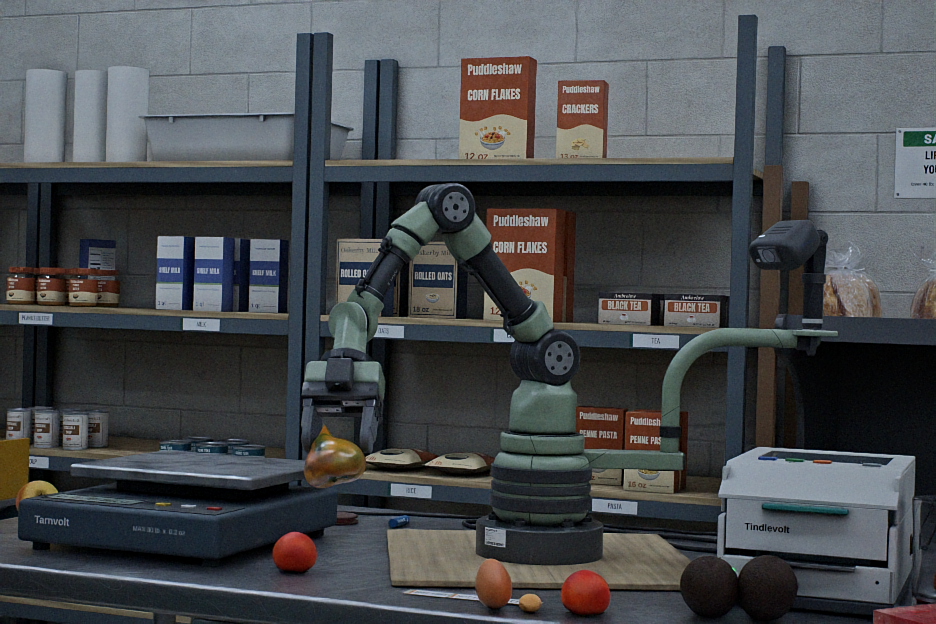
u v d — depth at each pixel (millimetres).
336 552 2118
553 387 2056
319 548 2148
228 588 1835
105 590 1893
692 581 1716
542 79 4136
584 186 4064
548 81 4130
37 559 1992
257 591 1821
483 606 1767
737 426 3476
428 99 4257
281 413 4421
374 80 4264
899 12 3801
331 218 4364
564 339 2062
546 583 1883
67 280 4304
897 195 3798
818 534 1772
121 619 4069
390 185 4252
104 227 4639
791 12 3896
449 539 2201
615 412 3706
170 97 4556
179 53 4545
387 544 2185
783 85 3869
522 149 3838
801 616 1763
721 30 3961
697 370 3982
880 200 3816
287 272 4099
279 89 4425
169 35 4558
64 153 4363
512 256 3714
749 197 3467
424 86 4261
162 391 4565
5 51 4771
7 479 2578
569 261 3770
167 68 4560
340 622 1777
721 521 1813
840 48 3852
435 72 4249
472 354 4208
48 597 1924
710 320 3537
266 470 2146
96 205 4650
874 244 3822
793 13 3895
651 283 4027
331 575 1939
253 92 4455
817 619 1748
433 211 1969
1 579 1950
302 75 3875
